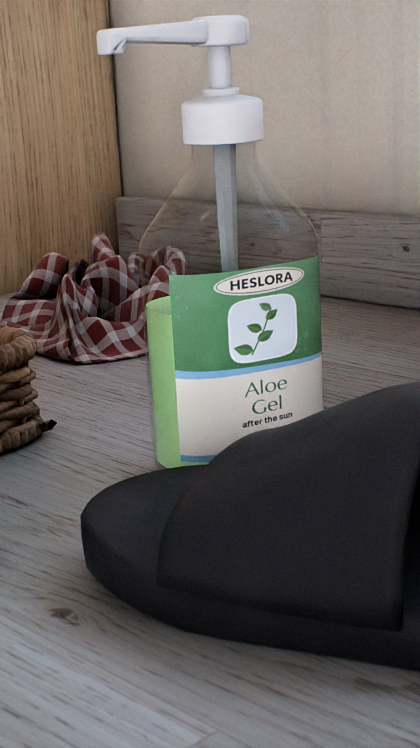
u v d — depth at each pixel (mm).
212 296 453
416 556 360
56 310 719
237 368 463
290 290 468
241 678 329
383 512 318
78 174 953
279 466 345
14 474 503
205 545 345
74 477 495
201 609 350
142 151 964
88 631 361
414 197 776
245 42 454
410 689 319
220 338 458
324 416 357
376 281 786
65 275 715
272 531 335
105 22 948
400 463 320
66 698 324
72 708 319
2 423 525
